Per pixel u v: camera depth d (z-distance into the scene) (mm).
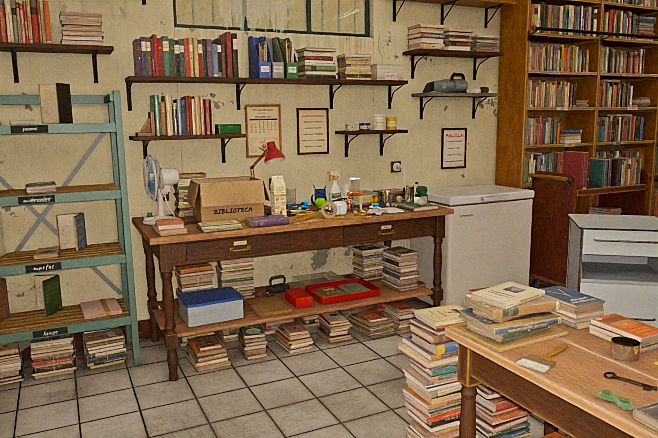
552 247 4472
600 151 5054
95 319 3309
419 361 2048
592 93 4903
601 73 4864
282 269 4192
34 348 3224
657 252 2818
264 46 3686
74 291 3598
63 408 2909
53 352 3261
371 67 4118
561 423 1520
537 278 4644
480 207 4121
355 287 3911
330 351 3584
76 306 3552
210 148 3835
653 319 2854
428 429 2081
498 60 4759
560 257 4408
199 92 3751
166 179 3410
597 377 1511
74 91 3433
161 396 3025
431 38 4223
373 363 3397
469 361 1848
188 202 3492
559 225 4390
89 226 3580
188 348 3456
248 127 3916
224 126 3674
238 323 3344
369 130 4087
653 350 1677
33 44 3106
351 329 3954
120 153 3205
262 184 3464
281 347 3658
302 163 4137
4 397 3033
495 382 1748
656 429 1249
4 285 3321
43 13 3303
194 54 3497
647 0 5026
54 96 3207
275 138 4010
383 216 3596
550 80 5030
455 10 4506
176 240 3060
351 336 3752
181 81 3538
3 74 3262
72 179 3499
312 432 2656
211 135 3596
